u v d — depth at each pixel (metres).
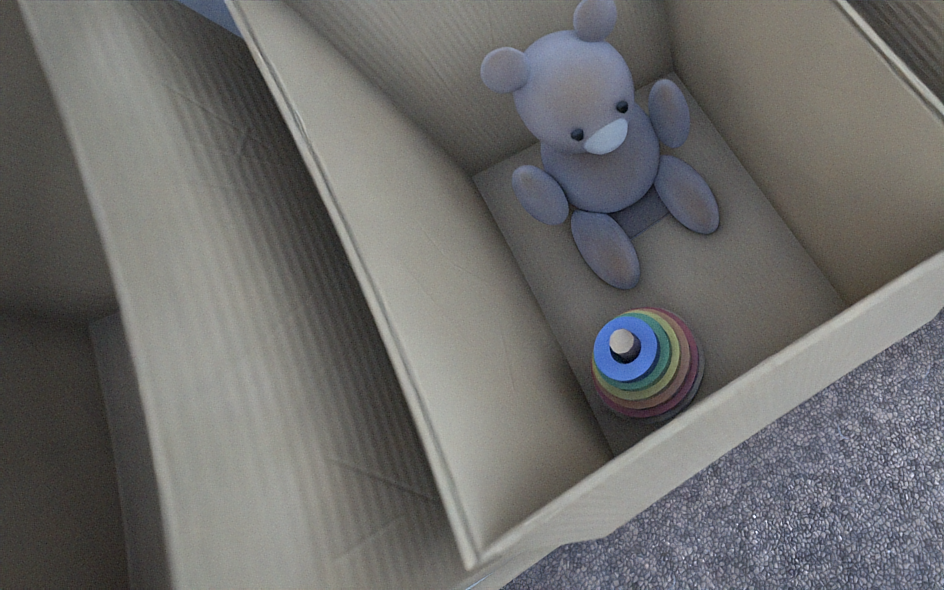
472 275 0.406
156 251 0.248
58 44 0.278
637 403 0.470
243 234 0.290
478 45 0.489
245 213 0.300
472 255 0.437
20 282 0.490
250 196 0.311
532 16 0.493
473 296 0.379
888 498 0.770
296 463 0.242
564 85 0.391
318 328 0.293
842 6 0.297
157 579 0.480
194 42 0.356
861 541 0.755
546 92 0.394
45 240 0.467
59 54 0.275
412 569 0.262
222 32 0.387
